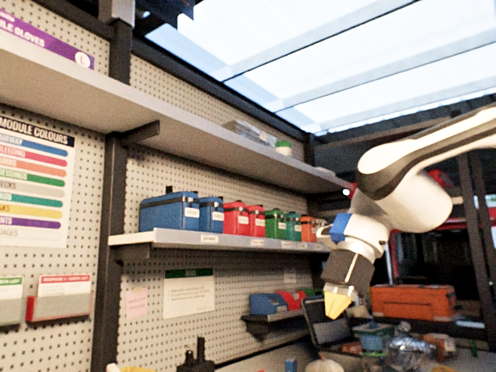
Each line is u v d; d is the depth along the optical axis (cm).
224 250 145.5
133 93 89.0
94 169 105.9
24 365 85.8
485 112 57.1
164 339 117.0
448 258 825.3
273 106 517.0
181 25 361.1
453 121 59.5
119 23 115.4
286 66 430.3
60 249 95.3
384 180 62.0
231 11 342.3
